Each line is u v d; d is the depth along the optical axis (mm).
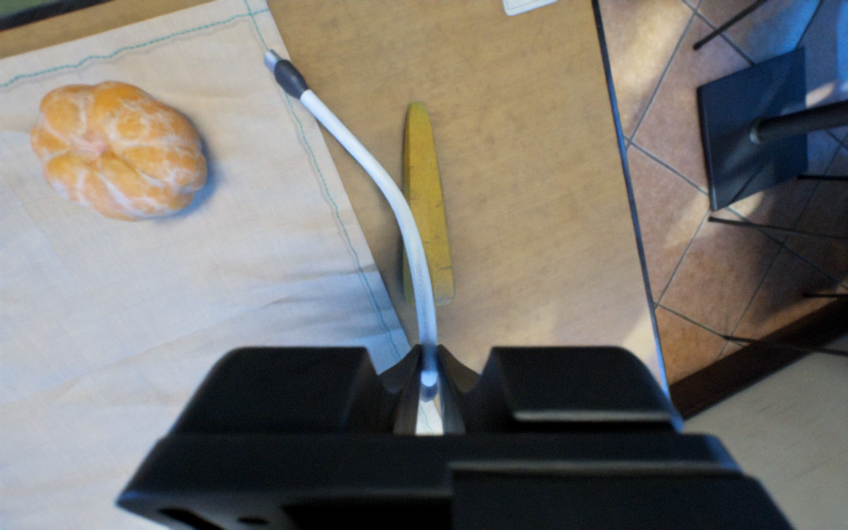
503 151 191
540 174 199
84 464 177
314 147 168
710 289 1191
